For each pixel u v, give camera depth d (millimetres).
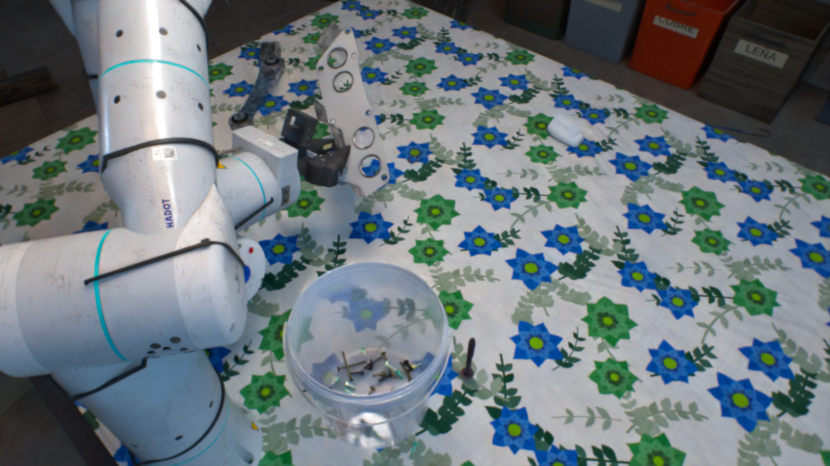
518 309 921
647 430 781
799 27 2495
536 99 1330
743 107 2475
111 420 539
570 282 959
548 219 1061
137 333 448
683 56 2534
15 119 2286
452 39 1526
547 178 1140
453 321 906
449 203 1091
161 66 512
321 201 1096
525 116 1284
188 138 503
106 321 439
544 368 848
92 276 439
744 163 1170
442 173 1151
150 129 489
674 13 2448
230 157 741
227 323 465
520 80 1386
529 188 1119
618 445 767
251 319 910
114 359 466
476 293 944
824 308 919
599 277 966
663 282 958
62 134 1247
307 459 756
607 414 797
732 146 1209
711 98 2549
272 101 1329
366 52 1480
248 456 748
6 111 2298
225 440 676
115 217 1069
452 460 754
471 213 1072
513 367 849
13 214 1075
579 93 1347
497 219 1061
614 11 2630
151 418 548
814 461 748
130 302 439
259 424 789
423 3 3022
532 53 1475
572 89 1359
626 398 814
